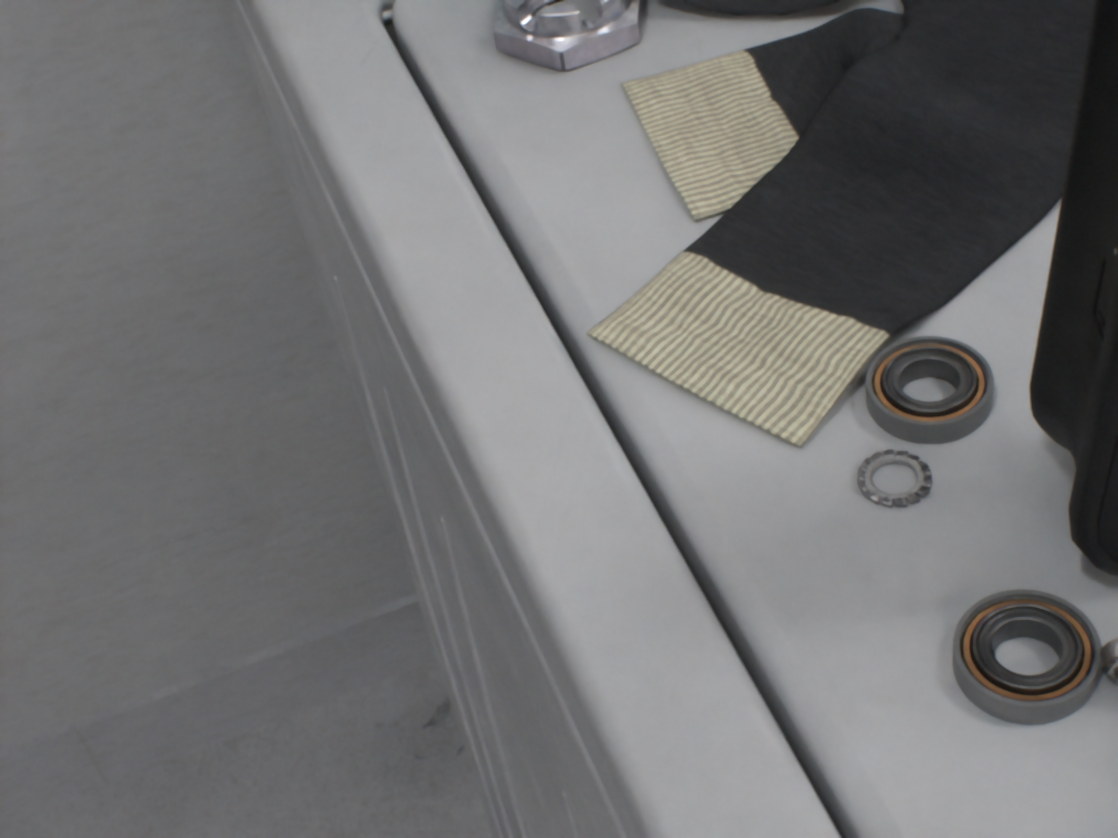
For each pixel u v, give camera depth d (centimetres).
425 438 56.0
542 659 45.9
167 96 111.5
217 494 135.7
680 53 55.5
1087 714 37.5
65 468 128.7
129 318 121.8
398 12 59.4
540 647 44.5
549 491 43.8
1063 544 40.6
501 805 92.6
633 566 41.9
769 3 56.2
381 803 147.7
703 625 40.5
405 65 57.9
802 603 40.5
